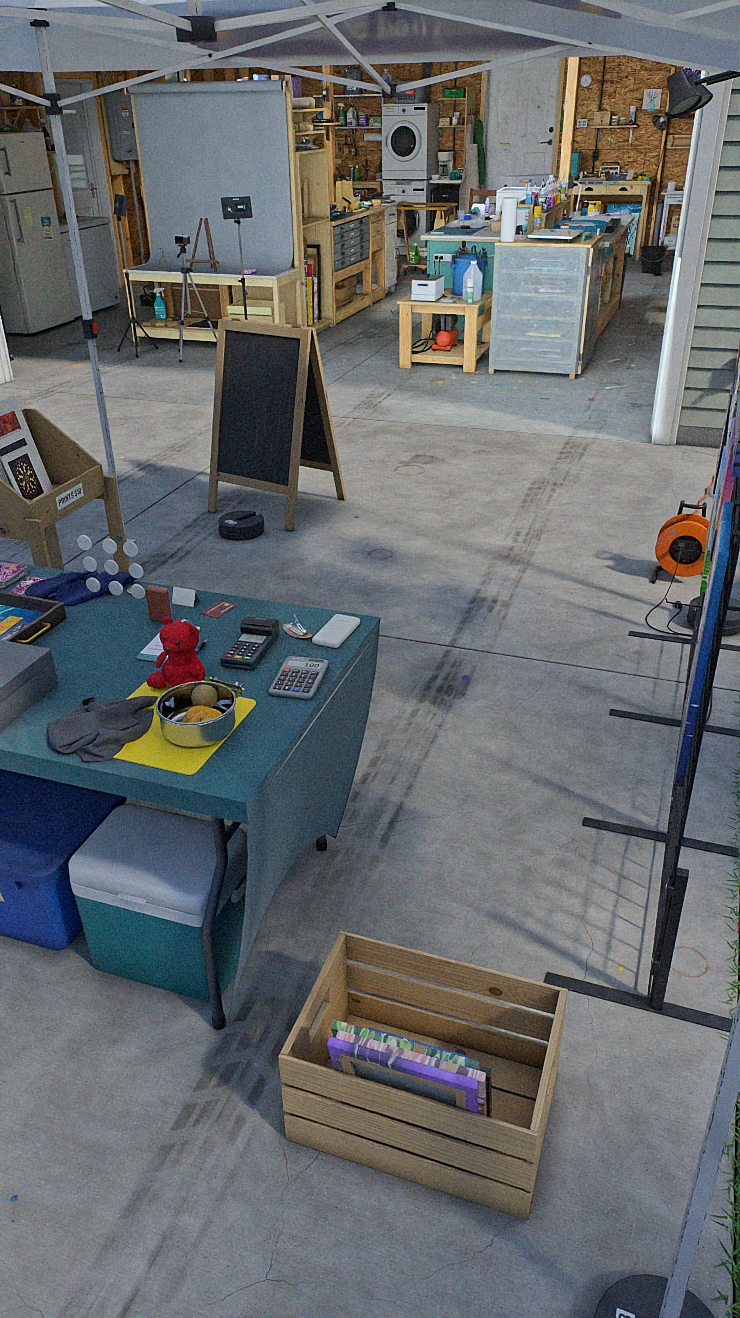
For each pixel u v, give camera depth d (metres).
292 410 4.614
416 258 11.385
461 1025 2.129
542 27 0.780
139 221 11.126
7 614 2.398
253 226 8.079
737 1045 1.221
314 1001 1.968
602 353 7.921
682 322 5.474
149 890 2.145
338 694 2.176
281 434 4.676
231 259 8.229
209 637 2.297
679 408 5.722
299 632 2.302
